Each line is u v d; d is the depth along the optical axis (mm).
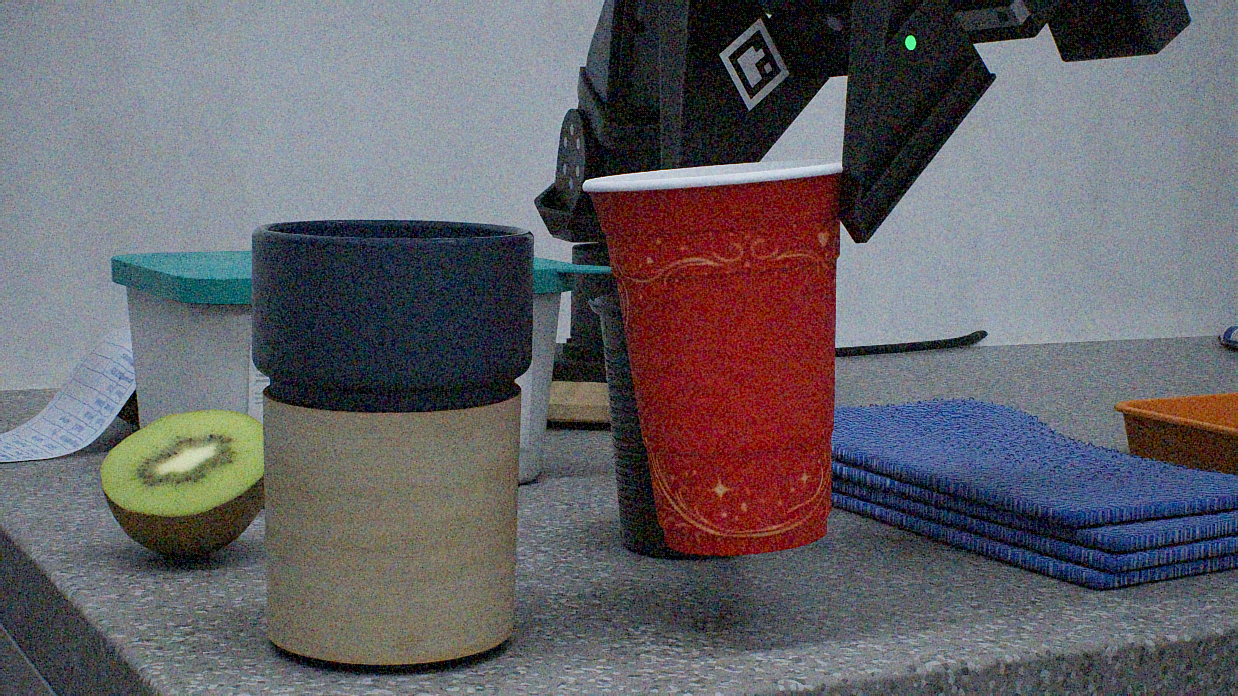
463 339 564
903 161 597
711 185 568
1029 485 751
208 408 780
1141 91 1399
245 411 780
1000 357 1295
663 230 578
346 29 1146
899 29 588
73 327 1100
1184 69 1413
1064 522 706
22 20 1068
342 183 1156
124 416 932
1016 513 730
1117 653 626
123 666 593
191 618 630
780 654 604
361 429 563
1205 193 1435
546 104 1205
